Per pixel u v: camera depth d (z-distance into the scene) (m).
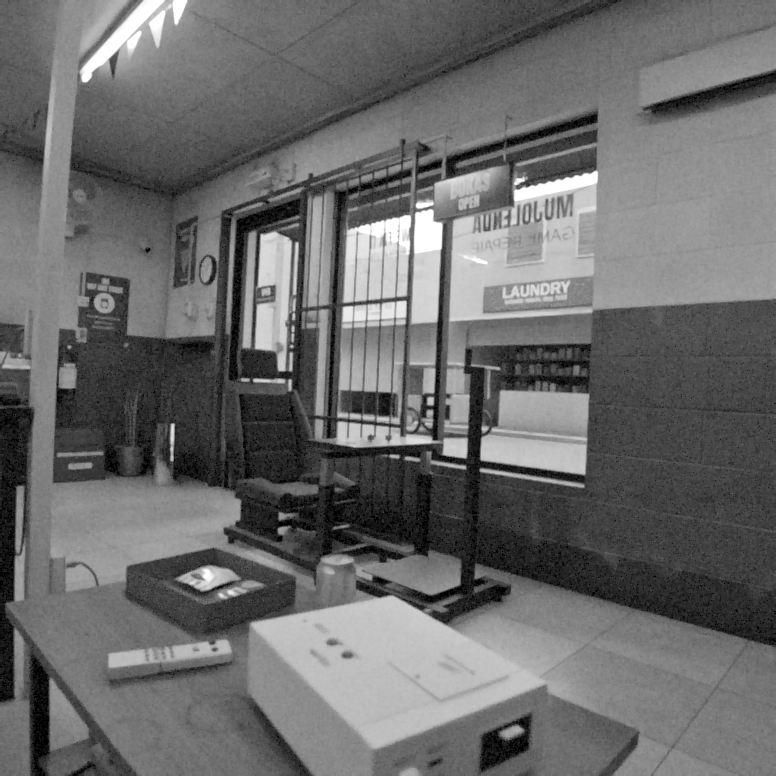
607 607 2.201
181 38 2.844
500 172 2.615
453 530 2.828
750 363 1.948
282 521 3.112
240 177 4.360
